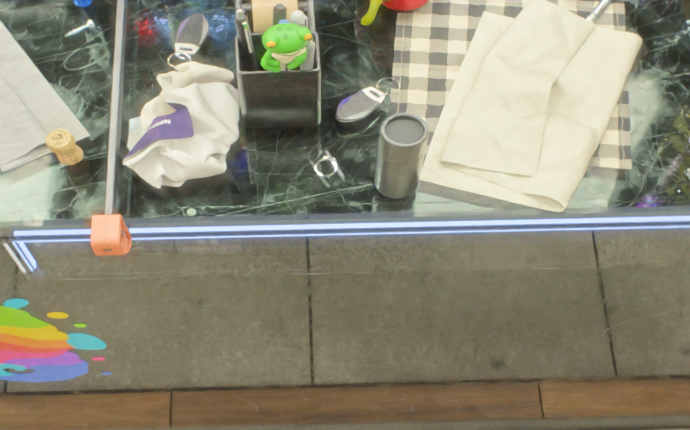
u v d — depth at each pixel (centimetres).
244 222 101.9
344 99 107.2
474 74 108.9
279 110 103.0
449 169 104.1
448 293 125.0
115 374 151.9
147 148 100.4
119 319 130.1
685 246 114.8
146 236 109.8
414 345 143.3
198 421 178.9
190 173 100.8
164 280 118.5
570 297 127.5
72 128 105.9
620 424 190.0
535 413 180.6
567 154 103.1
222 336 137.4
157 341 138.5
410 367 152.9
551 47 108.9
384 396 167.4
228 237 115.0
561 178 102.1
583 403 175.2
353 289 122.9
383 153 95.8
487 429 190.6
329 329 136.0
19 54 109.7
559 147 103.6
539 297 127.2
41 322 130.1
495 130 104.6
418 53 110.3
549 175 102.6
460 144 104.1
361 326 135.3
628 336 142.4
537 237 120.3
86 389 158.7
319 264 118.6
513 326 137.1
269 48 91.7
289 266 118.5
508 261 119.0
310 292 123.4
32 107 106.9
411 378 158.3
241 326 133.9
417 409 175.7
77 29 110.8
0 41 110.1
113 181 99.7
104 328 133.1
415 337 140.1
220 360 147.1
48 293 121.2
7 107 106.4
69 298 122.9
